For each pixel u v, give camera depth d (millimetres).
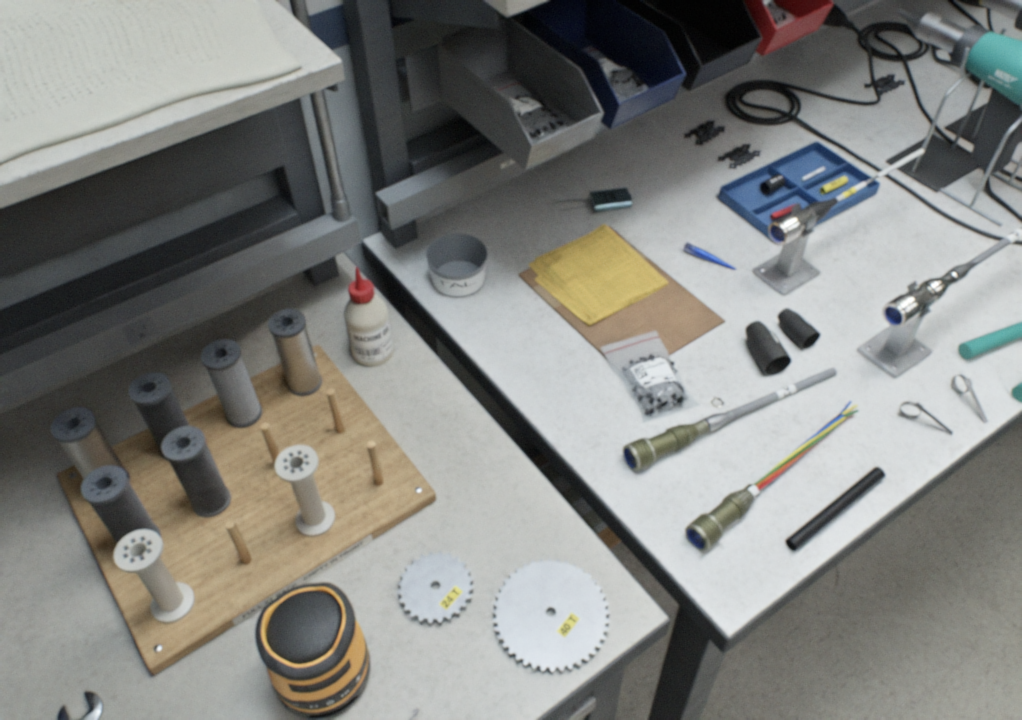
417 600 938
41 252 957
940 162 1401
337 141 1186
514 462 1059
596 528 1836
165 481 1029
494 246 1304
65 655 919
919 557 1966
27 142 699
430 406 1115
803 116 1495
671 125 1487
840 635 1854
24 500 1037
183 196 1014
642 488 1033
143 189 980
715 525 967
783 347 1126
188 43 792
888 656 1826
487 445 1075
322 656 801
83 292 1054
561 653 900
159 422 990
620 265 1262
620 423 1094
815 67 1587
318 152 1178
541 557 978
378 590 957
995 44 1232
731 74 1579
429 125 1263
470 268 1272
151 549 848
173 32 804
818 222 1315
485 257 1240
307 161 1114
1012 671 1806
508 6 854
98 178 943
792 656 1827
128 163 952
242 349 1181
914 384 1128
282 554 966
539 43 1094
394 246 1300
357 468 1035
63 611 949
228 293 1113
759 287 1242
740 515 991
